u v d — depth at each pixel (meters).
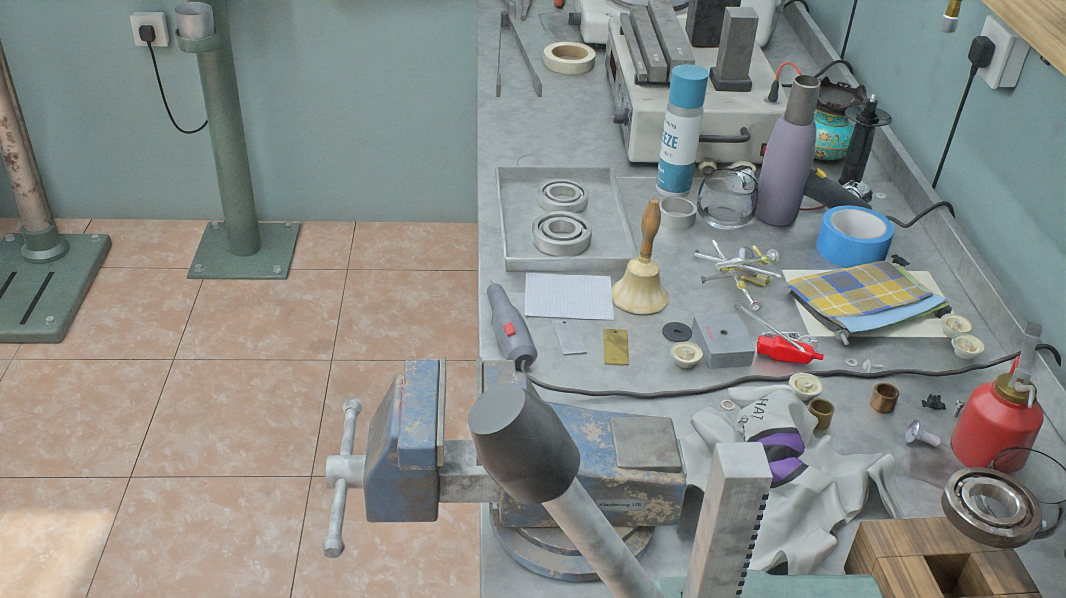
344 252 2.937
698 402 1.220
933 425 1.204
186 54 2.720
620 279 1.419
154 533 2.089
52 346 2.549
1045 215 1.416
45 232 2.728
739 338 1.281
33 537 2.068
